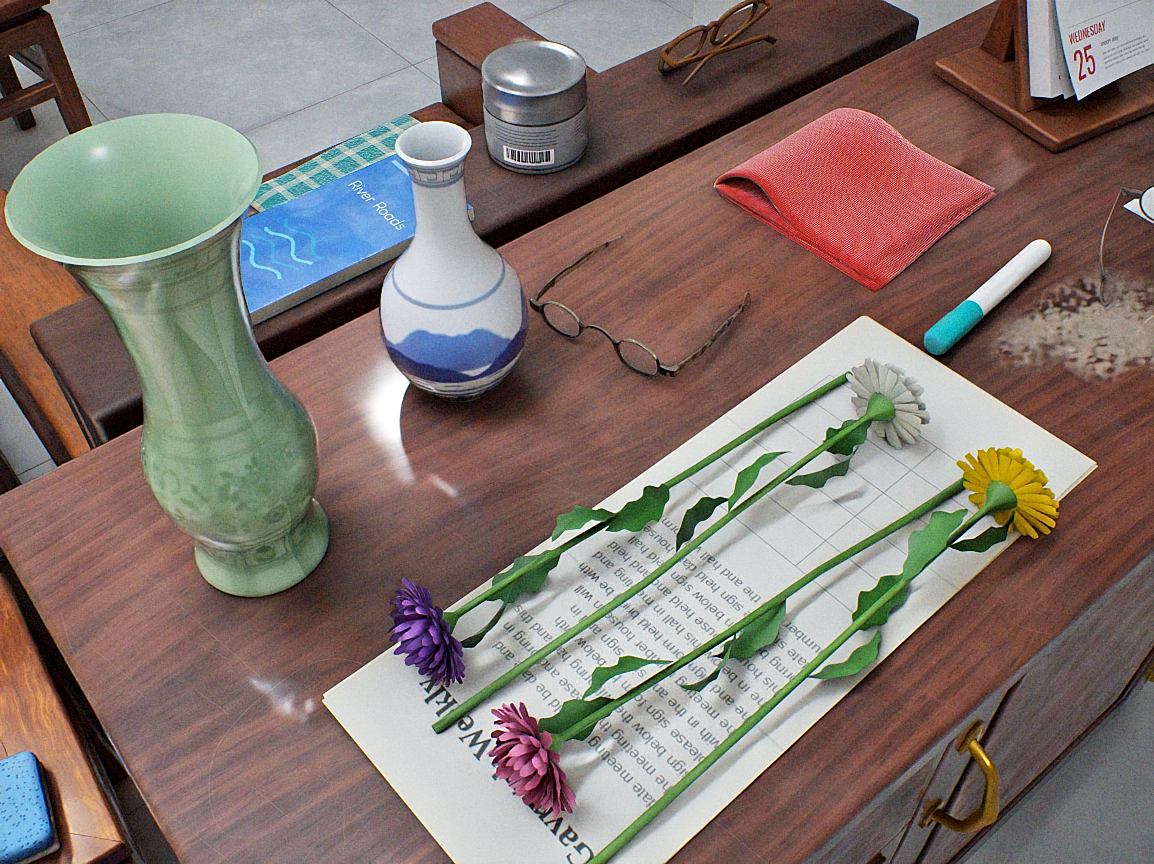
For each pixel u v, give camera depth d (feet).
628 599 1.940
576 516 1.977
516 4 8.719
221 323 1.605
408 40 8.376
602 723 1.830
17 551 2.074
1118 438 2.232
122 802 4.494
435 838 1.705
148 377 1.651
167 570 2.043
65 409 3.619
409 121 5.328
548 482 2.171
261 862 1.690
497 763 1.756
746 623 1.884
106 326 2.572
